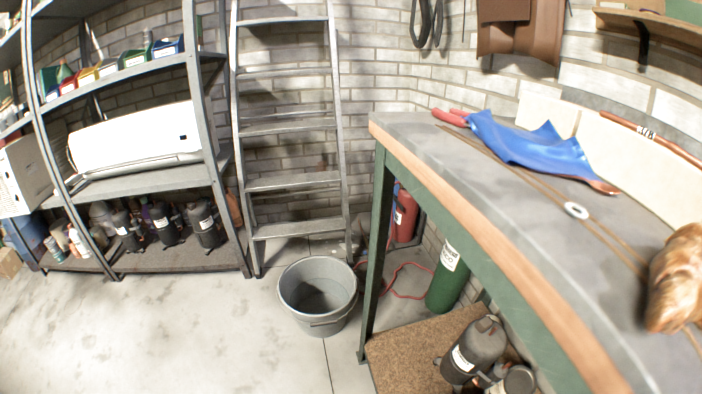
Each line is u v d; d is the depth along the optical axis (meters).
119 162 0.769
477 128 0.270
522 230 0.112
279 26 0.974
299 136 1.290
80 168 0.709
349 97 1.237
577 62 0.363
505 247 0.126
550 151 0.209
